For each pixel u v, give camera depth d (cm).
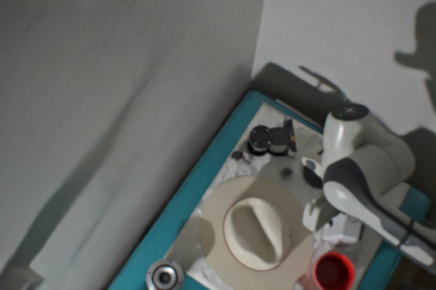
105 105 69.1
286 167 130.0
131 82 72.7
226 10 94.3
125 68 67.7
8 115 48.9
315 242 124.2
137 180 109.8
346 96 134.7
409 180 159.1
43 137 58.2
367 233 124.8
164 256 123.4
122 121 79.0
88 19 51.7
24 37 43.9
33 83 49.5
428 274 184.7
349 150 83.0
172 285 115.3
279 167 130.0
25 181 60.7
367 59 112.4
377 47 105.9
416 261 71.8
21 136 53.5
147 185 121.4
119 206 109.0
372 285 121.6
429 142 128.8
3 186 56.4
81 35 52.3
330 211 94.4
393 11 92.7
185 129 122.7
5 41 41.9
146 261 123.5
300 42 124.2
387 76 113.5
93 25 53.4
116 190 99.3
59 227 81.8
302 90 148.8
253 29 124.9
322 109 152.0
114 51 61.6
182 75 93.5
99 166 81.8
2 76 44.3
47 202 70.9
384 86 118.1
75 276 110.5
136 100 79.1
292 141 123.2
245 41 124.8
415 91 111.8
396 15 93.2
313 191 128.1
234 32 109.6
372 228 74.9
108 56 61.0
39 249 79.4
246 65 144.8
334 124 81.5
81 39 52.8
